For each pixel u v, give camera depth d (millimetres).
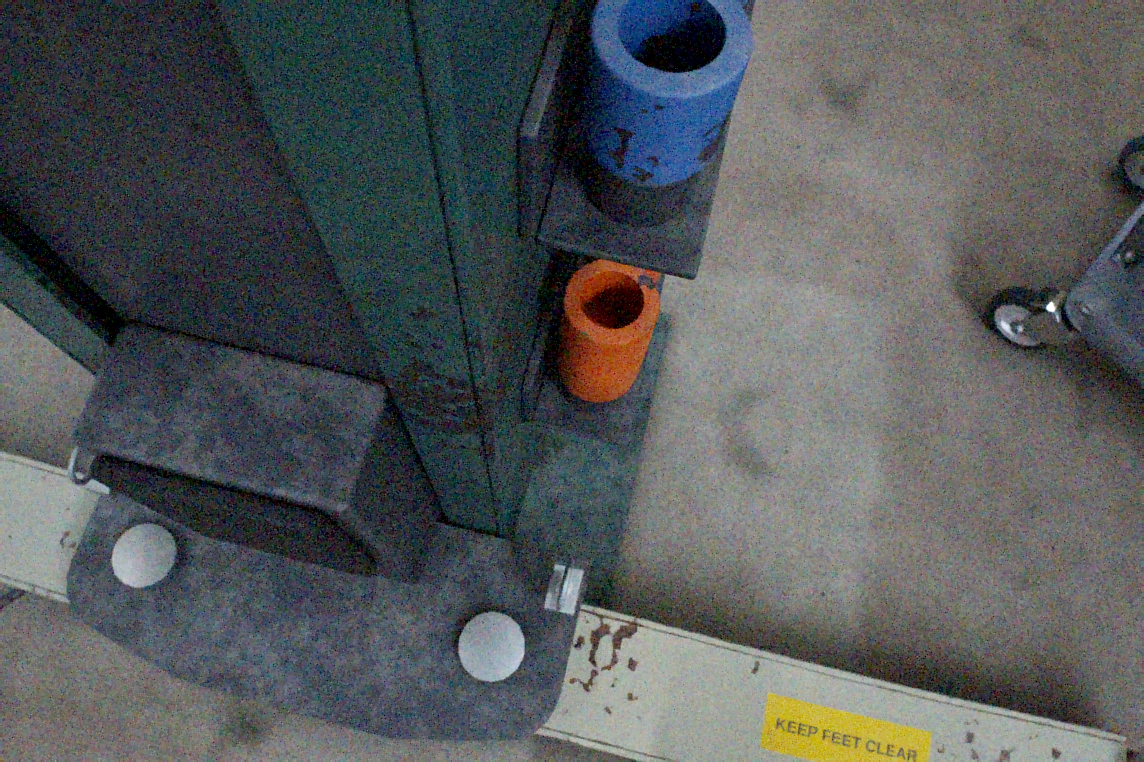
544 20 315
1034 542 973
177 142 292
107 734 861
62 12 238
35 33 250
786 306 1075
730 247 1105
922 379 1045
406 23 188
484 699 735
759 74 1213
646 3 319
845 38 1245
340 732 872
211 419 474
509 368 480
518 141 318
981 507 987
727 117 329
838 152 1167
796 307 1075
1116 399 1045
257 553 774
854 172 1156
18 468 832
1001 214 1140
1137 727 899
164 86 262
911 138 1181
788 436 1010
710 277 1087
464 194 252
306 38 201
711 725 770
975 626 936
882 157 1167
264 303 418
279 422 475
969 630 934
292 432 473
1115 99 1228
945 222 1131
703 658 791
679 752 760
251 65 215
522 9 270
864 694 784
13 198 372
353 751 866
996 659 923
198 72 251
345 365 479
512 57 272
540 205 373
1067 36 1270
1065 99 1222
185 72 252
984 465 1006
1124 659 926
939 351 1060
